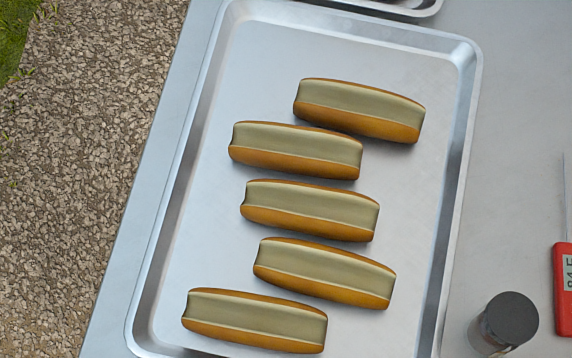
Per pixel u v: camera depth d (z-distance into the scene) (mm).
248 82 930
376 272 812
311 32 956
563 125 920
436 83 934
